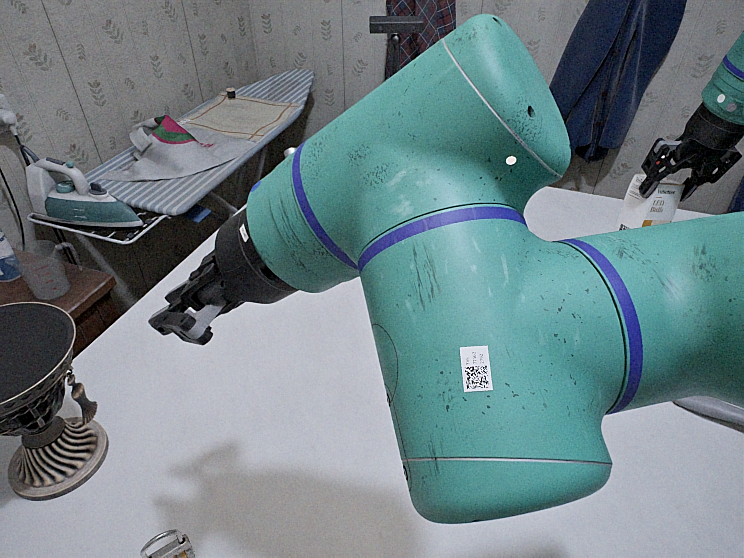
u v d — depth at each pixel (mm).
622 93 1687
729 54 731
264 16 2126
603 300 251
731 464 743
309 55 2156
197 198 1361
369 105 294
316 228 317
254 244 357
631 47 1640
